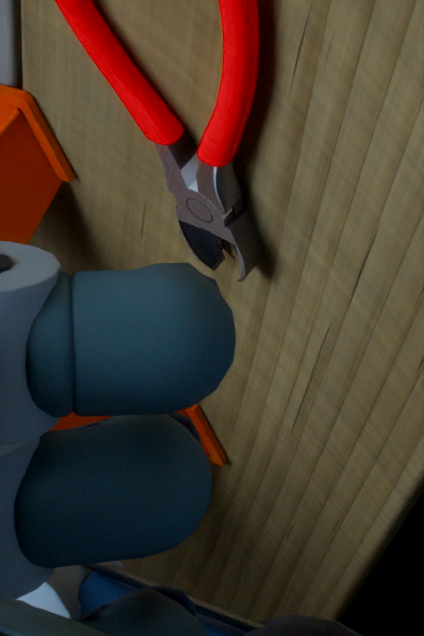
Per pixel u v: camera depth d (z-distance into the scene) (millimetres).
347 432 594
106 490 252
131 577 304
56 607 294
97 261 621
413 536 1039
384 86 418
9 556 254
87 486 251
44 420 239
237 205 509
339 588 727
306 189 482
